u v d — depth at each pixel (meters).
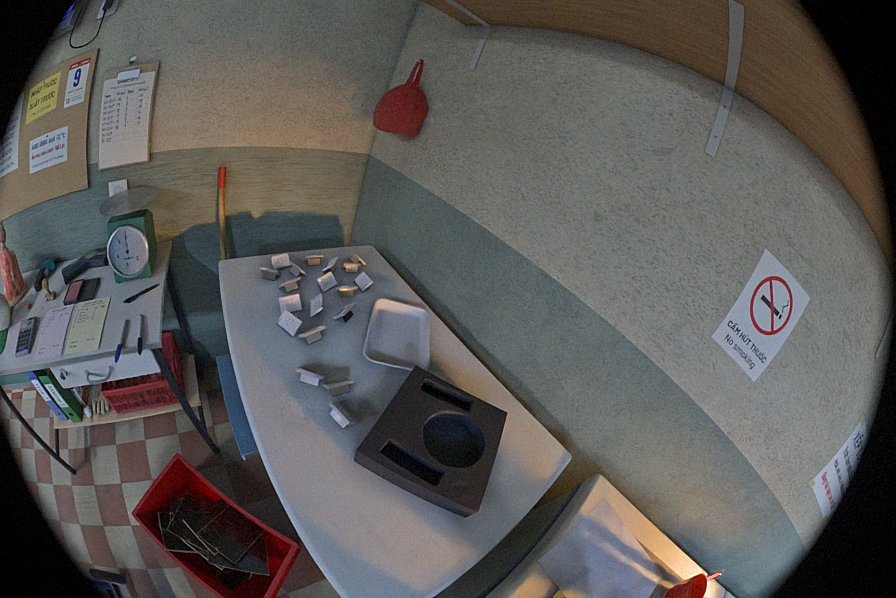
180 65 0.432
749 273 0.289
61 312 0.273
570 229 0.566
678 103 0.330
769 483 0.176
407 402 0.469
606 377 0.536
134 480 0.481
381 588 0.227
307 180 1.013
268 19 0.524
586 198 0.527
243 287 0.609
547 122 0.554
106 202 0.417
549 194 0.589
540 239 0.624
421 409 0.466
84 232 0.421
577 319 0.580
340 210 1.199
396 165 0.984
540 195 0.606
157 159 0.558
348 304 0.702
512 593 0.235
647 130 0.396
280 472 0.327
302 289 0.685
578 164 0.524
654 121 0.380
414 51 0.825
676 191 0.383
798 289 0.198
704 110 0.293
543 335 0.650
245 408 0.390
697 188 0.349
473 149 0.723
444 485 0.358
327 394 0.478
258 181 0.880
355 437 0.428
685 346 0.400
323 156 0.995
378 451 0.375
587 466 0.572
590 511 0.377
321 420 0.431
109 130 0.349
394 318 0.713
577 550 0.303
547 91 0.533
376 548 0.281
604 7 0.273
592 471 0.560
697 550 0.271
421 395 0.491
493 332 0.764
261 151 0.821
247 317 0.543
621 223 0.480
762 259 0.263
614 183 0.475
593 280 0.543
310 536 0.263
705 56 0.211
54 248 0.305
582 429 0.584
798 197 0.175
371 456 0.365
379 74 0.905
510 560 0.352
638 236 0.457
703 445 0.349
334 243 1.283
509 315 0.718
